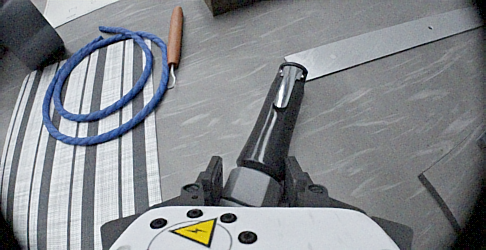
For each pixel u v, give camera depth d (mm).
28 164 212
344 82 230
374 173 177
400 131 194
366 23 276
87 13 365
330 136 199
